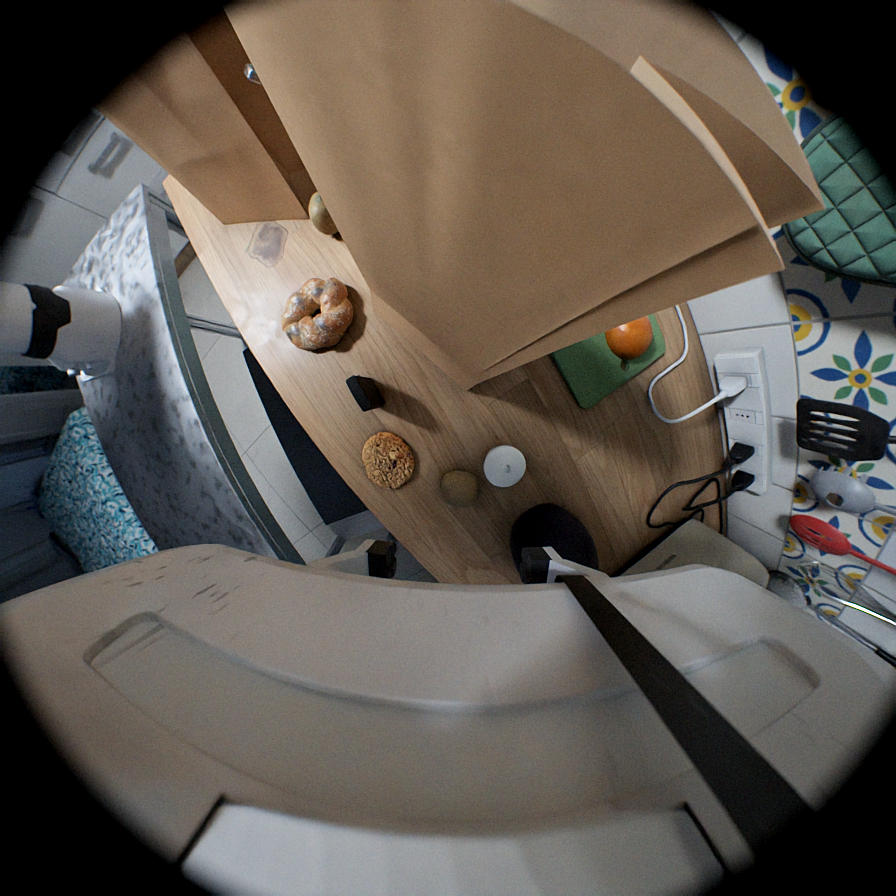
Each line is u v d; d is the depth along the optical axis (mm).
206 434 286
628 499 355
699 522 355
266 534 349
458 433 301
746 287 175
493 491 326
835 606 159
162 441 274
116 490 617
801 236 74
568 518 238
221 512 320
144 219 159
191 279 776
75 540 546
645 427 323
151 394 250
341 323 234
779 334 166
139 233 165
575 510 348
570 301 55
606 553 382
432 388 283
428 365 276
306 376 263
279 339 246
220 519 323
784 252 111
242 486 335
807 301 116
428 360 274
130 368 230
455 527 335
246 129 79
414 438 297
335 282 218
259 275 219
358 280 239
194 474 297
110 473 610
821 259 70
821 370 133
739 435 281
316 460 883
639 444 330
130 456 269
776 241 112
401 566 1341
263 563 57
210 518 321
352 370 268
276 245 211
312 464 886
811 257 77
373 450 286
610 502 352
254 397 1010
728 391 240
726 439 337
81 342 149
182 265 716
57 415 520
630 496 354
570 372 284
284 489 1154
